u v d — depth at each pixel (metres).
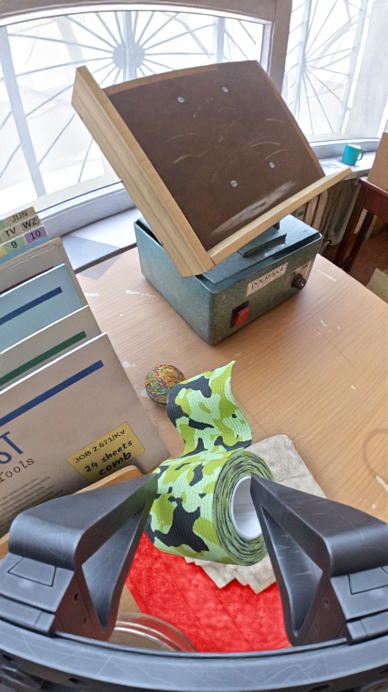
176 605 0.240
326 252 1.879
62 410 0.232
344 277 0.612
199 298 0.412
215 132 0.352
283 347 0.485
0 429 0.199
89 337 0.264
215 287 0.553
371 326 0.522
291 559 0.080
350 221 1.313
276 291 0.491
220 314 0.416
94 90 0.222
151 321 0.513
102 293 0.556
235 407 0.142
